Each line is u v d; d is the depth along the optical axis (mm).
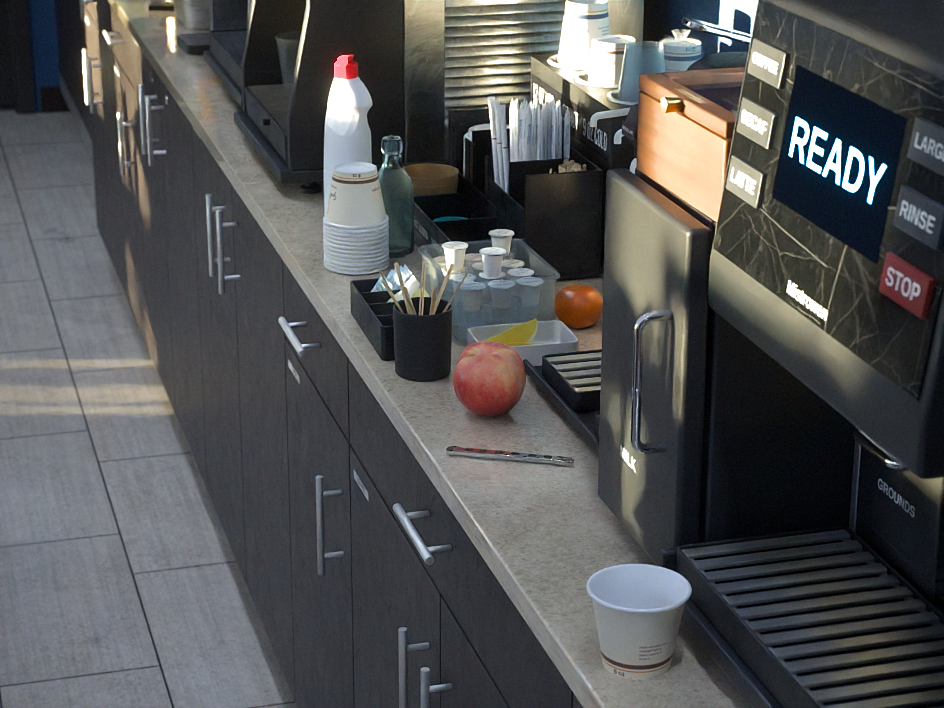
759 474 1931
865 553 1892
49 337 5470
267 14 3557
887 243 1523
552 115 2900
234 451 3862
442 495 2256
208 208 3657
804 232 1650
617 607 1790
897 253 1509
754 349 1885
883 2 1684
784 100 1694
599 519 2141
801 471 1943
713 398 1891
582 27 3068
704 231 1832
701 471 1932
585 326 2687
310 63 3196
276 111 3408
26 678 3756
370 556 2771
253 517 3715
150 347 5025
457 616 2344
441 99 3275
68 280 5923
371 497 2731
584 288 2682
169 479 4600
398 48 3227
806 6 1679
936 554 1797
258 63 3581
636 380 1897
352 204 2874
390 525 2636
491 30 3263
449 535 2345
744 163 1752
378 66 3228
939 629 1754
